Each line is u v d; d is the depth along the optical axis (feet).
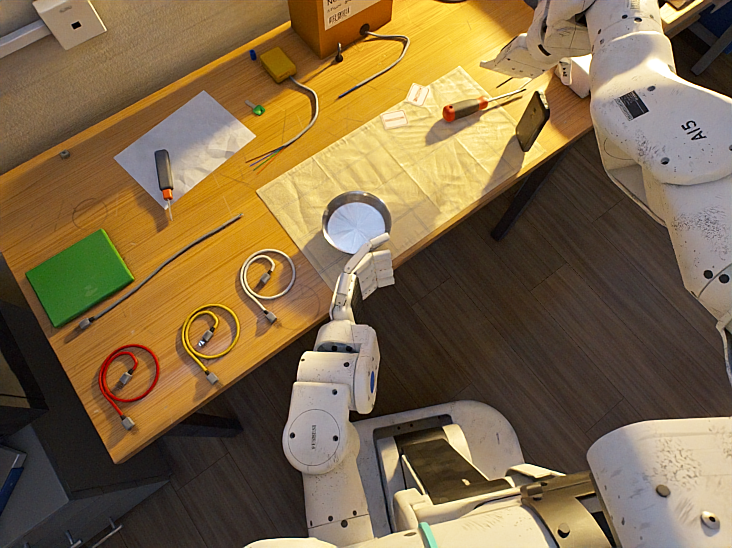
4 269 3.921
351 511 1.828
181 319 2.822
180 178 3.140
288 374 5.237
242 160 3.198
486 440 3.880
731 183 1.369
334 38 3.403
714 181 1.390
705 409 5.216
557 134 3.331
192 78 3.418
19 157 3.201
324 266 2.953
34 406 2.747
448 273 5.682
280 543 1.027
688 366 5.373
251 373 5.231
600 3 1.876
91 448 3.684
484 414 3.949
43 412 2.843
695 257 1.373
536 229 5.907
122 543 4.647
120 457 2.558
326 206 2.938
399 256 2.991
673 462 0.604
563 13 2.027
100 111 3.316
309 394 1.966
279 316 2.842
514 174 3.213
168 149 3.212
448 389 5.225
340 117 3.334
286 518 4.758
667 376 5.329
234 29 3.479
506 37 3.619
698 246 1.366
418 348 5.370
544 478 2.239
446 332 5.439
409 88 3.433
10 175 3.118
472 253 5.777
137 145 3.217
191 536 4.683
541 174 4.409
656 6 1.820
